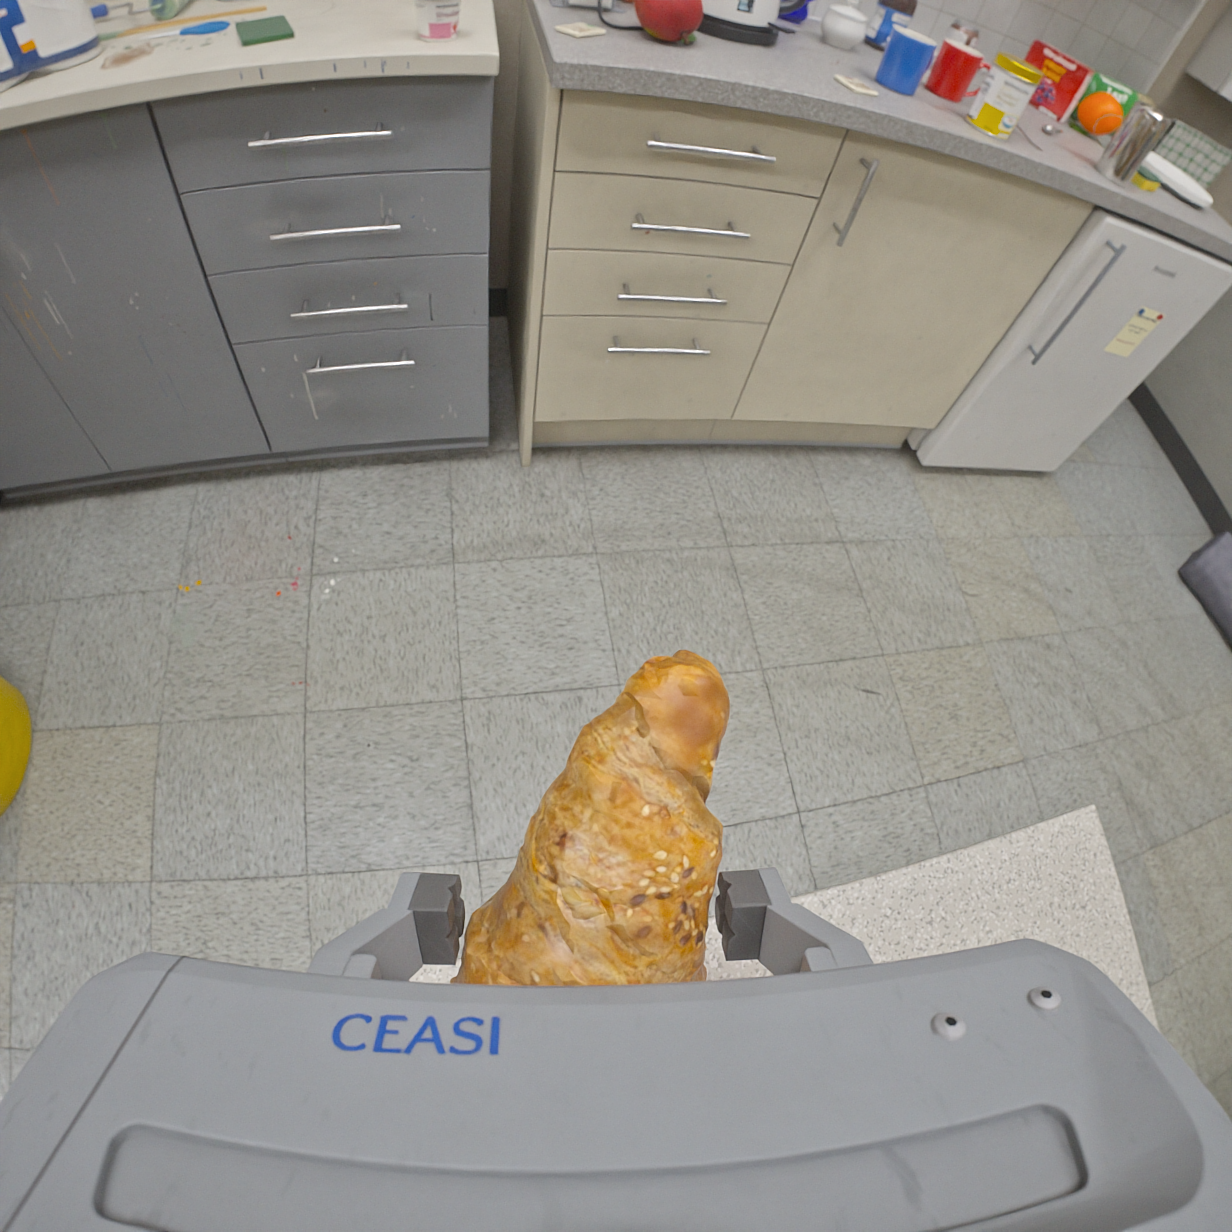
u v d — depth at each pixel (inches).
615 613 52.65
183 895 37.65
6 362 34.32
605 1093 3.31
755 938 5.67
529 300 42.75
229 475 53.17
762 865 45.12
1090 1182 2.38
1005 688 55.35
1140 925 46.30
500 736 46.69
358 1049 3.49
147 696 43.27
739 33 31.75
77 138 23.95
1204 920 47.18
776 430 62.48
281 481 53.67
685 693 5.74
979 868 17.30
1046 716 54.71
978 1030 3.55
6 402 37.17
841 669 53.49
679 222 37.63
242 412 45.35
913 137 31.39
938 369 53.12
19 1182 2.12
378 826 42.37
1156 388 79.55
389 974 5.16
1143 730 55.93
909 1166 2.77
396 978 5.25
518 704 47.99
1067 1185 2.46
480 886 41.75
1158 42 40.15
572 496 57.31
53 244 28.61
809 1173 2.82
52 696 41.65
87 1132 2.53
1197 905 47.82
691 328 46.18
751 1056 3.56
